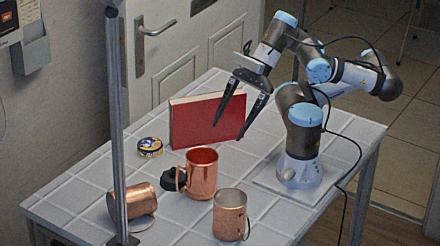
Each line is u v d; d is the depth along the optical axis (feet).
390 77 6.036
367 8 16.769
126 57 7.425
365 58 6.380
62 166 8.197
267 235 5.784
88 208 5.972
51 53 7.428
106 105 8.559
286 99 6.343
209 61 8.997
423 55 14.828
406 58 14.674
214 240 5.709
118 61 4.746
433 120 12.671
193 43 8.541
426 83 13.812
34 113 7.497
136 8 7.283
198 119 6.652
